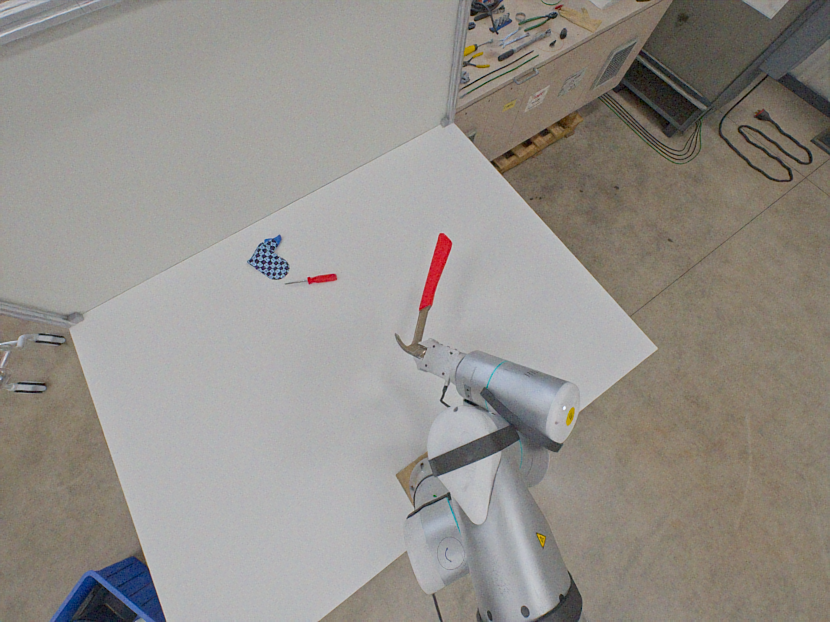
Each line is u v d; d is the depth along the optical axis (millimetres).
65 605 1317
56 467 1673
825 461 1692
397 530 886
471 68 1506
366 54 909
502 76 1491
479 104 1499
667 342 1890
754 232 2123
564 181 2247
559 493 1642
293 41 777
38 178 708
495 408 445
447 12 947
